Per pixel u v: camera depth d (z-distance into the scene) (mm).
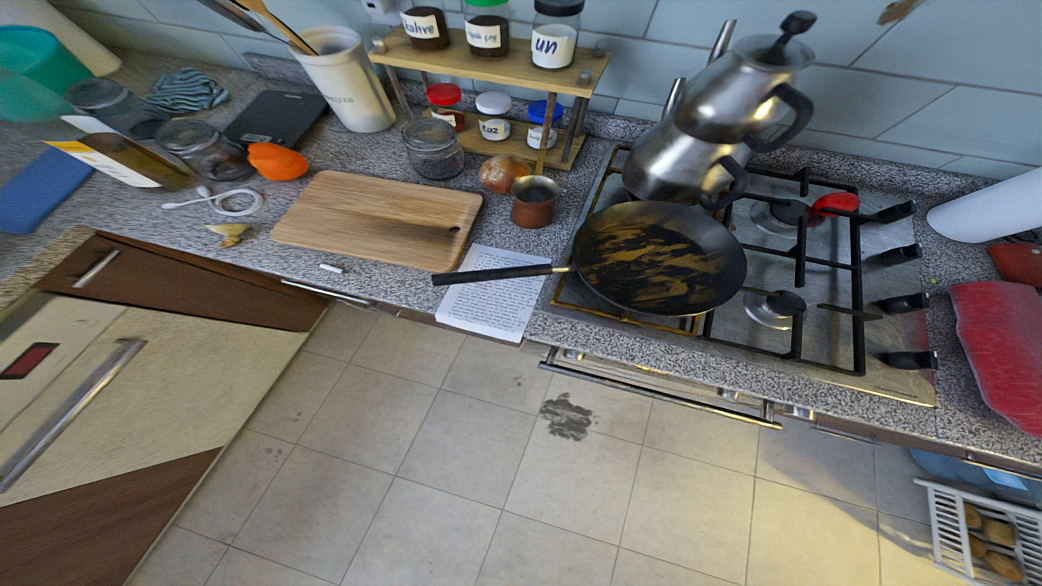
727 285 390
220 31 620
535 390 1246
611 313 452
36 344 557
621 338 442
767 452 1153
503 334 453
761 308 451
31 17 586
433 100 522
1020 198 430
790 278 476
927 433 391
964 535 958
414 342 1328
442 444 1164
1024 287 421
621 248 443
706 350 429
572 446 1162
